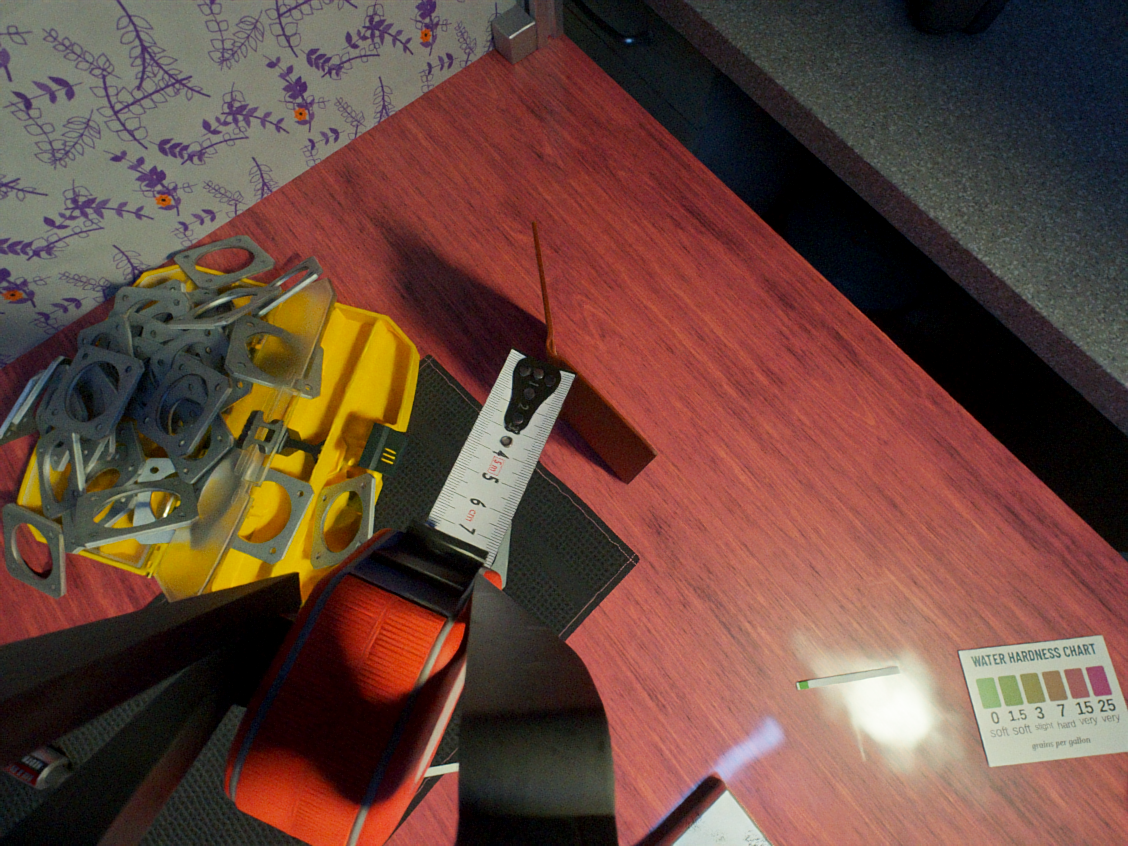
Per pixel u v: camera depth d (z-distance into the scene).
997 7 0.510
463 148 0.591
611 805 0.062
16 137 0.399
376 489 0.474
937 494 0.484
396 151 0.592
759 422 0.504
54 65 0.382
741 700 0.443
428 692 0.113
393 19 0.521
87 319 0.544
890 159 0.506
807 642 0.453
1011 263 0.476
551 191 0.575
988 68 0.533
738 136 0.844
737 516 0.482
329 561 0.442
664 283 0.544
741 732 0.436
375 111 0.588
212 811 0.425
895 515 0.480
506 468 0.189
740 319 0.532
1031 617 0.456
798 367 0.518
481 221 0.567
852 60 0.538
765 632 0.456
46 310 0.516
